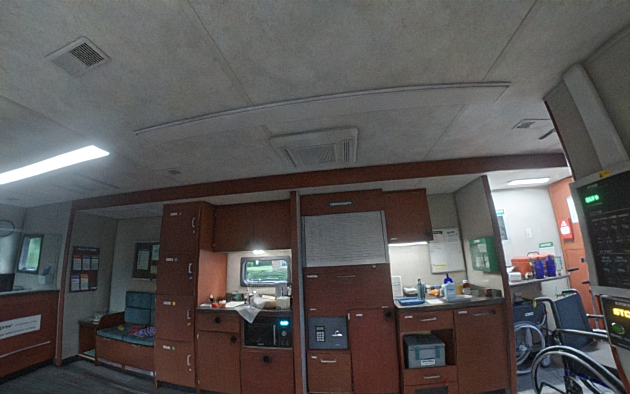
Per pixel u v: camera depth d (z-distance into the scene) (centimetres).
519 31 65.3
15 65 61.8
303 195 223.9
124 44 65.8
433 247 232.8
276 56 80.9
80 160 140.2
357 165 193.1
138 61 74.3
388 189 220.1
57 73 69.3
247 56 79.8
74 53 62.7
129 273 279.9
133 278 271.9
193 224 219.7
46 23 51.1
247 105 108.0
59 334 199.2
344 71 90.2
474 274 207.8
